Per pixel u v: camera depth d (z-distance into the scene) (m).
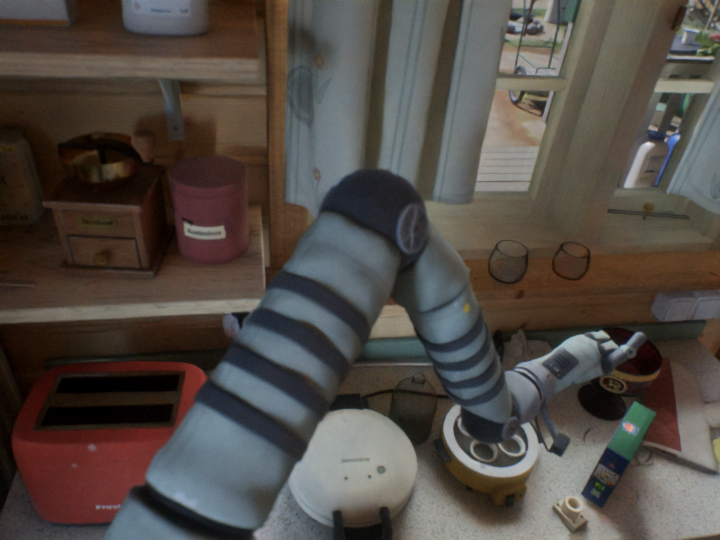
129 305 0.686
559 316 1.191
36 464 0.737
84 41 0.544
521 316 1.172
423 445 0.991
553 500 0.922
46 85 0.753
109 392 0.797
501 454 0.934
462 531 0.866
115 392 0.797
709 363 1.222
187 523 0.378
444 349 0.620
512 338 1.134
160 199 0.768
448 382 0.663
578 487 0.945
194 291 0.715
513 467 0.891
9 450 1.160
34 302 0.675
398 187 0.486
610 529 0.887
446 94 0.797
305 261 0.459
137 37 0.569
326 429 0.904
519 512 0.900
